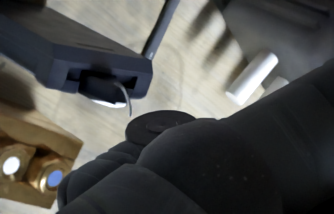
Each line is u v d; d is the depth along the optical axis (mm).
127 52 527
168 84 726
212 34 740
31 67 486
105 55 500
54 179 571
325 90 120
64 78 480
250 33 695
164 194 107
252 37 699
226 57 765
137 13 671
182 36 715
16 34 496
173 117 160
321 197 121
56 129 588
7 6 544
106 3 645
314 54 651
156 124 157
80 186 145
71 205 110
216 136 113
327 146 117
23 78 619
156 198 106
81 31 547
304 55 655
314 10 661
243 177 111
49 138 574
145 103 716
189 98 752
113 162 148
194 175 109
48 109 646
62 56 475
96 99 489
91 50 492
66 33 519
